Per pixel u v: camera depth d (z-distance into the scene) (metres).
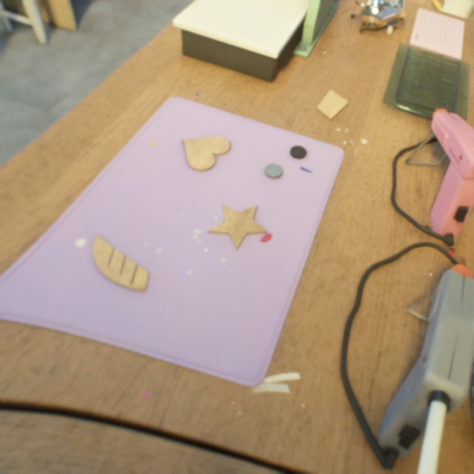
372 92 0.824
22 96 1.777
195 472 0.381
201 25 0.724
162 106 0.672
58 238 0.493
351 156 0.692
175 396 0.415
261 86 0.762
